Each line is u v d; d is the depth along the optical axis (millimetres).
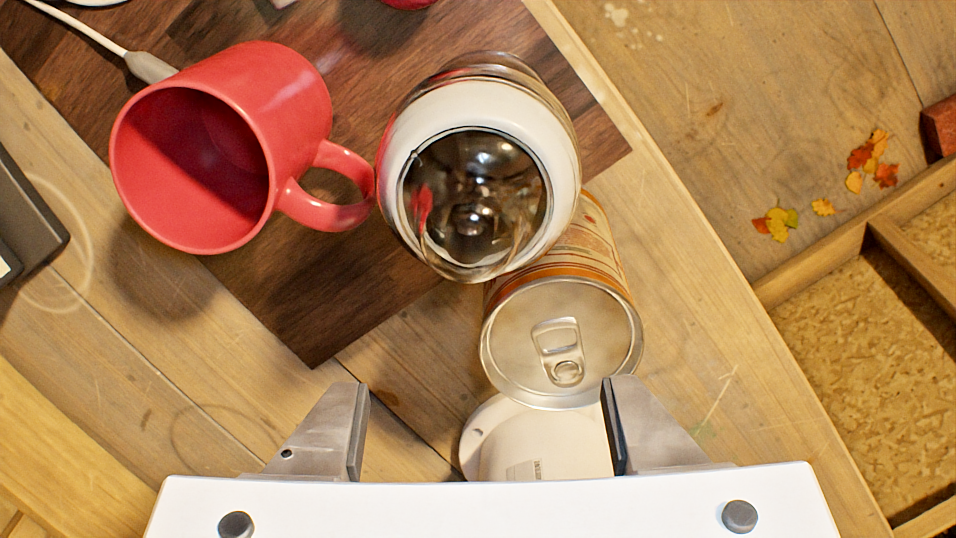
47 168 381
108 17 332
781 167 1214
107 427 486
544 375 294
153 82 335
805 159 1202
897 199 1184
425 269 392
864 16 1064
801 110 1158
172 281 413
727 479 104
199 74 260
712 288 386
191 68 273
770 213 1259
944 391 882
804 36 1094
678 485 104
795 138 1185
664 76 1154
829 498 467
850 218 1250
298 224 385
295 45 335
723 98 1163
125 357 448
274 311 415
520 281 272
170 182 311
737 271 381
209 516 101
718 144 1205
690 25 1107
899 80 1110
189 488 106
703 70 1143
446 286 399
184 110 329
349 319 413
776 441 440
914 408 903
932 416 868
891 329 1049
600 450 403
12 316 441
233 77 268
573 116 343
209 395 457
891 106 1135
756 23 1093
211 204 323
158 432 481
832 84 1129
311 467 139
